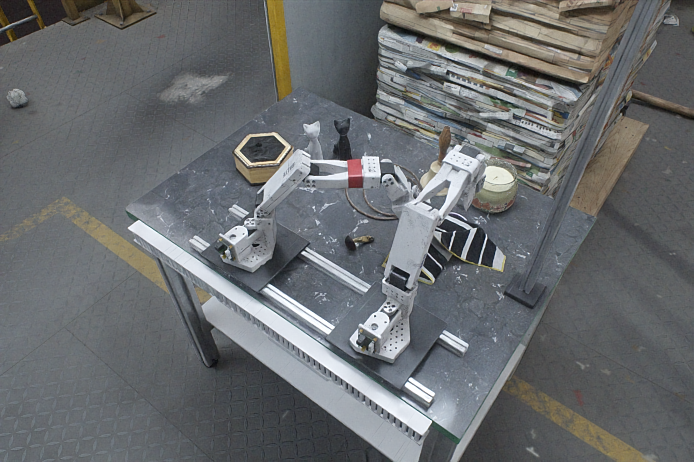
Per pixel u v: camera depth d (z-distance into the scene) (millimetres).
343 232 1139
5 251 2054
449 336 945
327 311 1006
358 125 1386
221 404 1637
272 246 1044
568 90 1274
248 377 1694
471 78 1393
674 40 3018
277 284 1049
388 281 890
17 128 2558
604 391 1654
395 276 857
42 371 1720
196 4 3390
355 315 969
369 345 853
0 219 2165
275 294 1013
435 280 1052
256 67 2903
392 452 1304
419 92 1530
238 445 1554
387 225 1151
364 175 909
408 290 878
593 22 1149
